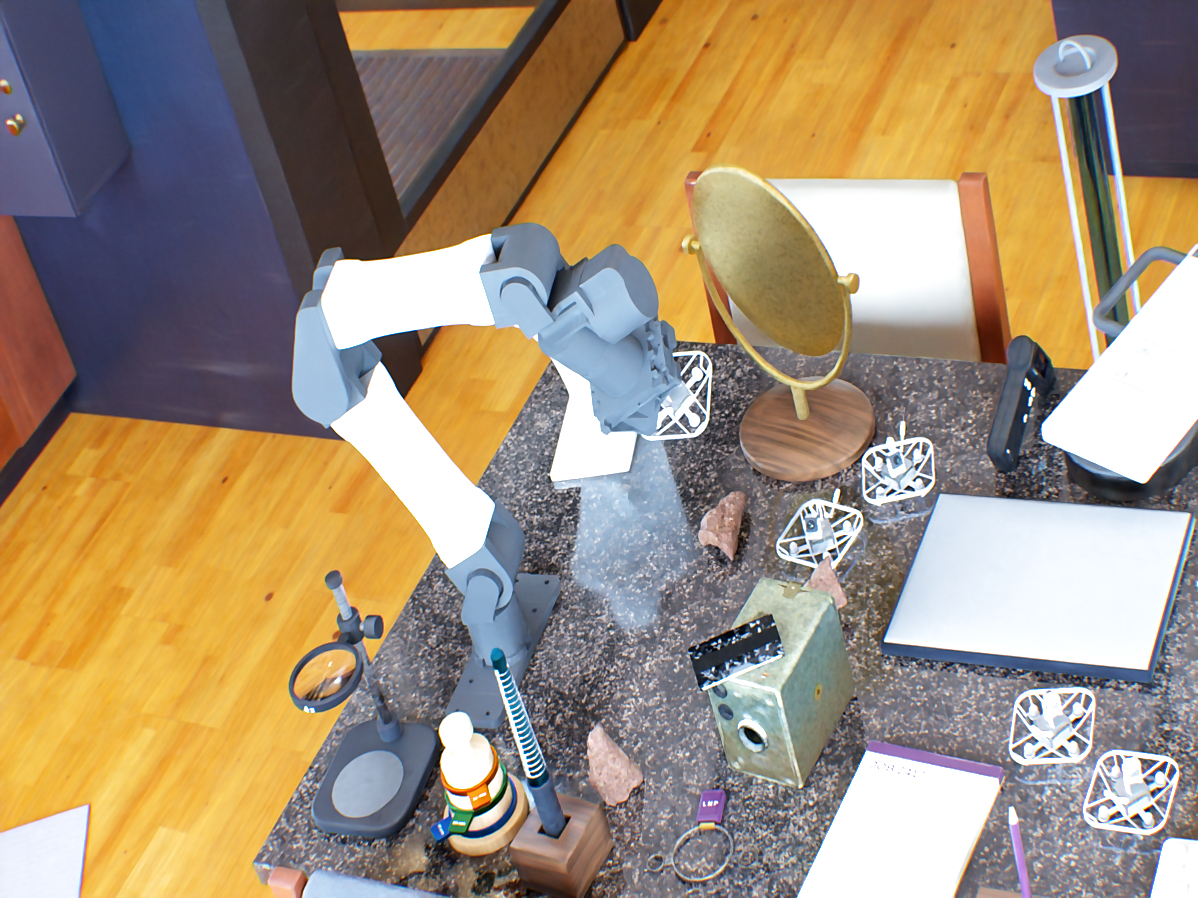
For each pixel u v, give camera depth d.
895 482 2.512
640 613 2.492
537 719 2.421
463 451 4.149
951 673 2.286
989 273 2.768
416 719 2.477
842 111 4.586
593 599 2.532
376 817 2.365
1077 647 2.235
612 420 2.310
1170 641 2.225
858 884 2.112
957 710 2.248
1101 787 2.120
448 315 2.240
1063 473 2.447
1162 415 1.660
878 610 2.383
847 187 2.802
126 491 4.386
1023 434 2.479
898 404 2.614
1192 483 2.374
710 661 2.216
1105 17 3.907
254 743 3.745
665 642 2.447
